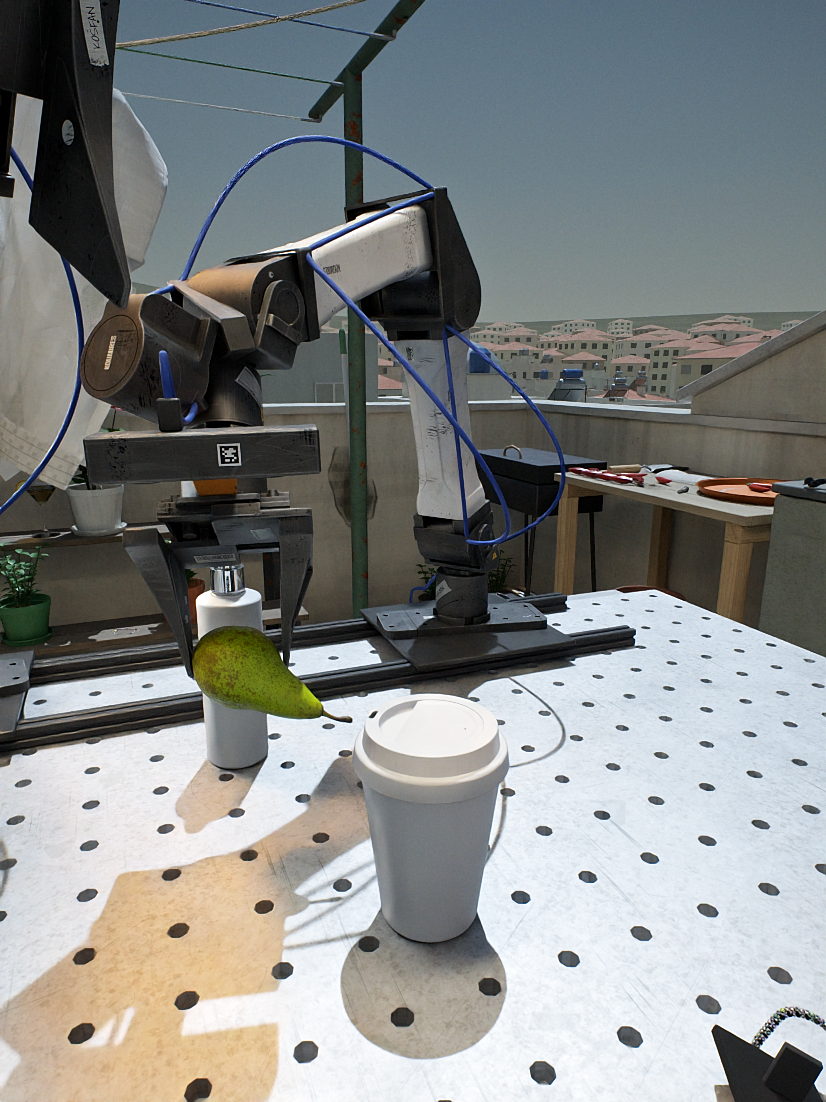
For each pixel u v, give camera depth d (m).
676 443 2.424
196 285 0.505
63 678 0.774
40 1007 0.379
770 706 0.720
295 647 0.869
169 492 2.733
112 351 0.430
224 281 0.491
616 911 0.447
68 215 0.305
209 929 0.431
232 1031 0.365
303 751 0.632
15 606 2.250
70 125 0.291
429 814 0.385
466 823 0.393
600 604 1.034
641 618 0.975
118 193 1.644
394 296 0.699
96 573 2.697
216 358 0.486
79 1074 0.344
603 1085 0.339
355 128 1.589
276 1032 0.365
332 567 3.060
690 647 0.873
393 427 3.024
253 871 0.481
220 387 0.484
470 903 0.421
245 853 0.502
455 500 0.774
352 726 0.677
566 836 0.518
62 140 0.297
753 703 0.727
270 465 0.398
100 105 0.293
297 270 0.509
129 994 0.387
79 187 0.296
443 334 0.681
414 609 0.927
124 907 0.449
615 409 2.665
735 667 0.815
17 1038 0.362
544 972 0.401
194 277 0.512
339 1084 0.339
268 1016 0.374
